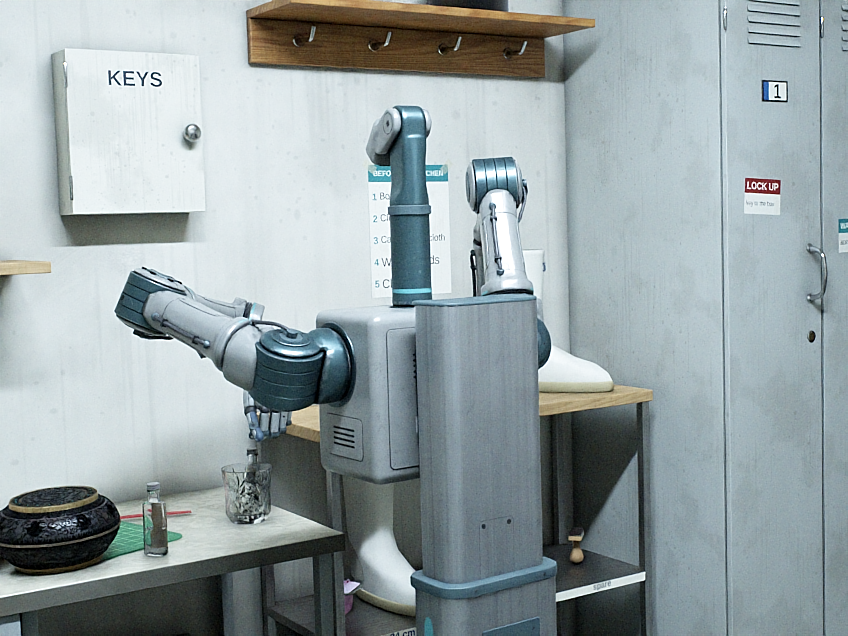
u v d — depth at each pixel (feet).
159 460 8.078
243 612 8.459
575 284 9.820
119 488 7.939
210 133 8.168
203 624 8.301
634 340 9.289
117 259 7.863
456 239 9.282
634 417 9.344
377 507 8.397
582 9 9.535
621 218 9.321
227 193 8.254
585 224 9.671
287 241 8.513
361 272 8.845
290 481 8.610
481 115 9.355
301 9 7.974
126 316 6.163
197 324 5.933
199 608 8.280
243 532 7.046
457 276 9.302
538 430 5.770
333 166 8.682
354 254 8.807
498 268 6.565
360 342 5.739
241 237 8.324
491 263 6.618
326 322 5.981
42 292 7.613
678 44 8.710
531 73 9.522
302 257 8.582
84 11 7.676
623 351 9.399
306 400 5.746
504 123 9.476
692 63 8.610
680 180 8.780
